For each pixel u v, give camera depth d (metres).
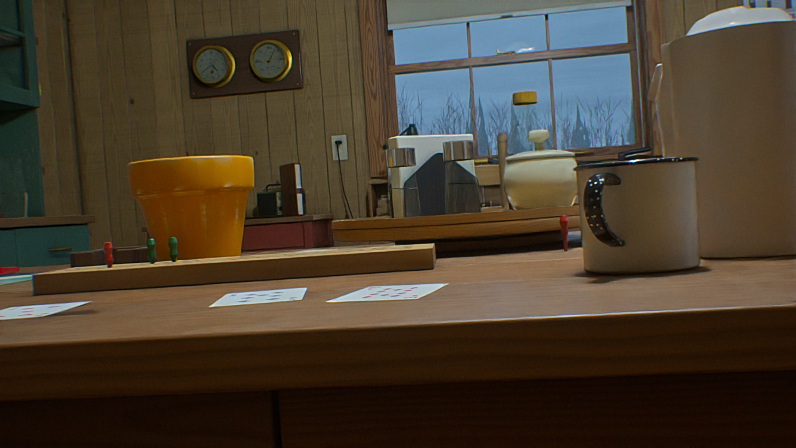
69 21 3.879
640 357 0.396
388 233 0.911
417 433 0.476
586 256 0.602
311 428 0.484
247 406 0.487
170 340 0.429
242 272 0.753
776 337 0.387
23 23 2.966
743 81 0.635
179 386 0.429
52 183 3.658
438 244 0.969
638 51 3.601
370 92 3.675
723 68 0.641
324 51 3.716
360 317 0.446
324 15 3.711
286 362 0.420
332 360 0.417
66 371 0.437
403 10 3.711
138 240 3.867
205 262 0.761
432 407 0.474
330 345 0.417
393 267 0.744
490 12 3.659
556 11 3.611
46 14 3.706
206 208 0.894
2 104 2.875
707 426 0.453
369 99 3.677
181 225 0.891
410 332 0.411
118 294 0.714
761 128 0.633
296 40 3.711
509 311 0.428
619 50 3.622
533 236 0.970
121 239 3.876
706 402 0.453
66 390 0.437
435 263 0.812
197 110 3.806
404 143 1.107
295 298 0.567
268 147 3.766
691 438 0.455
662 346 0.395
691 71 0.661
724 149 0.645
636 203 0.566
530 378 0.404
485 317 0.412
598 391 0.461
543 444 0.466
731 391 0.451
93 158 3.883
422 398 0.475
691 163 0.579
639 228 0.567
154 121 3.836
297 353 0.419
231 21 3.774
